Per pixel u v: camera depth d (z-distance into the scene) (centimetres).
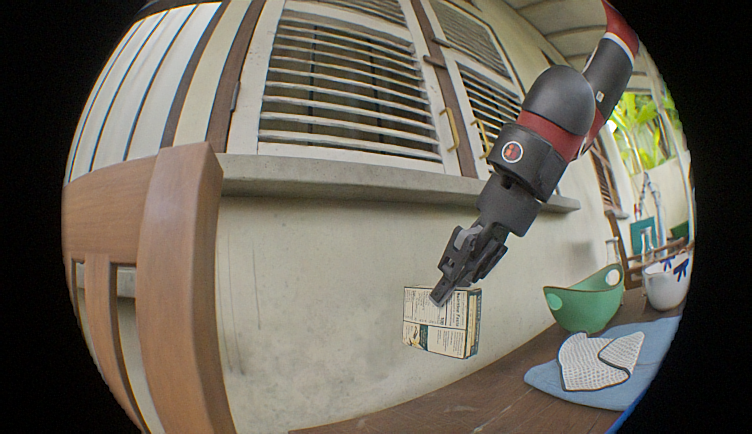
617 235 67.4
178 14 49.8
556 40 210.6
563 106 21.9
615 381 17.0
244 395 30.7
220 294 33.5
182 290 9.7
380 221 49.2
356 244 45.9
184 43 51.7
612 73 25.6
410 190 45.3
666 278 24.2
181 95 35.5
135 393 19.5
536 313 67.5
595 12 115.1
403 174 44.6
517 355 42.8
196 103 36.8
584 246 98.5
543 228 78.6
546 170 23.9
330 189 40.5
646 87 179.0
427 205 55.4
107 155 36.9
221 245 35.3
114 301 9.3
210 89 38.5
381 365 42.6
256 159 33.5
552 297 51.0
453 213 58.6
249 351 33.4
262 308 36.1
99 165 36.6
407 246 50.7
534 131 24.4
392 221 50.4
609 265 47.7
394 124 87.9
